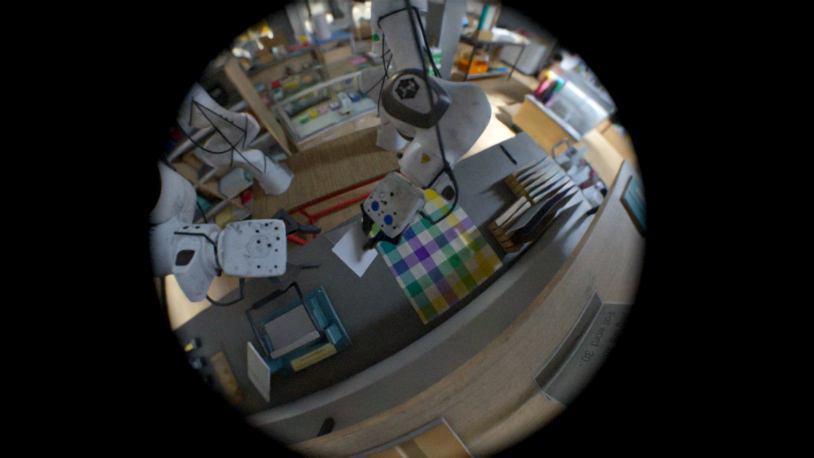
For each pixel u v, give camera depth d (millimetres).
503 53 3005
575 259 215
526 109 1737
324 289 537
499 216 595
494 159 735
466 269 560
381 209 292
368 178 744
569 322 181
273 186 669
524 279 436
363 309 517
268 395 354
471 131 203
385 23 186
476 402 152
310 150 813
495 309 410
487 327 394
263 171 579
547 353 168
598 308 183
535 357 168
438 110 191
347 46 1744
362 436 136
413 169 234
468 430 137
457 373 176
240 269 188
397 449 122
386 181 282
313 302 480
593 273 205
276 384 408
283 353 393
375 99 543
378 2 151
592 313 181
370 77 460
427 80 115
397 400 329
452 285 542
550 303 193
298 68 1686
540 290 422
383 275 556
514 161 729
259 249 211
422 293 535
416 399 165
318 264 272
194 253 135
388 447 125
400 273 557
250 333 467
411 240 597
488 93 2468
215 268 180
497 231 567
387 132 701
